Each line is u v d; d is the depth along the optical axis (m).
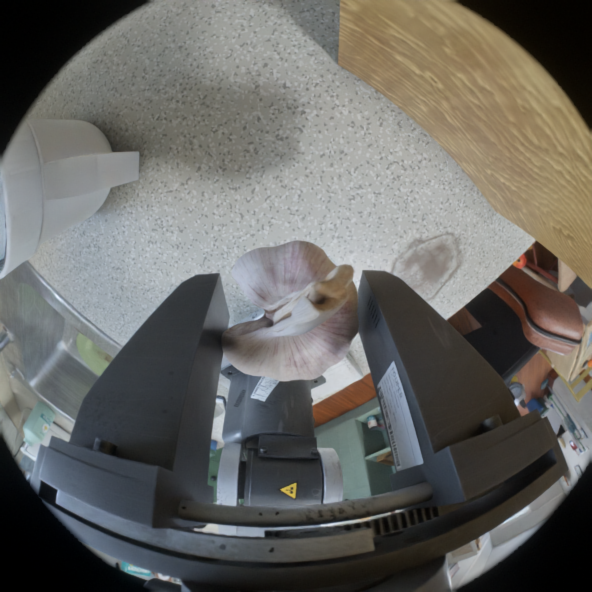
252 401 0.199
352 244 0.203
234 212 0.183
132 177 0.129
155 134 0.141
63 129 0.079
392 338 0.068
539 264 1.268
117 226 0.177
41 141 0.062
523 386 1.724
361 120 0.148
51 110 0.098
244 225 0.189
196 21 0.091
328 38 0.110
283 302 0.070
